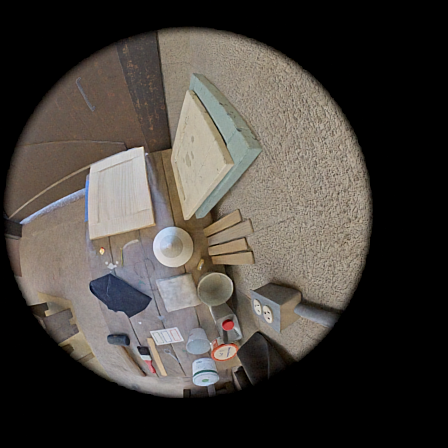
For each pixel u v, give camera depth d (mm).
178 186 564
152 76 337
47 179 932
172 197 586
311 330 89
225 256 418
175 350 404
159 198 584
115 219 489
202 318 455
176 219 562
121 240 539
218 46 130
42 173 818
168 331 435
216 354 335
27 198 951
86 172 1116
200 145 319
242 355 219
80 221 1330
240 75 143
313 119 74
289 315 123
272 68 79
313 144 90
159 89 409
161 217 564
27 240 1224
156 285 493
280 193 175
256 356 187
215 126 251
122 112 719
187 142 401
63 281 1120
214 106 232
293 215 157
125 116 763
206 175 303
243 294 406
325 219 97
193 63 280
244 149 191
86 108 551
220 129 241
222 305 399
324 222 99
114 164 553
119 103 638
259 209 248
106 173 551
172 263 482
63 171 977
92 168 553
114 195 522
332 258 85
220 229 428
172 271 509
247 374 140
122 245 533
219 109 219
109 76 415
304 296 126
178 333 433
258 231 268
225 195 429
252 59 95
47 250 1212
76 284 1129
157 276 503
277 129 137
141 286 491
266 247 243
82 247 1252
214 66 193
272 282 224
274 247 214
